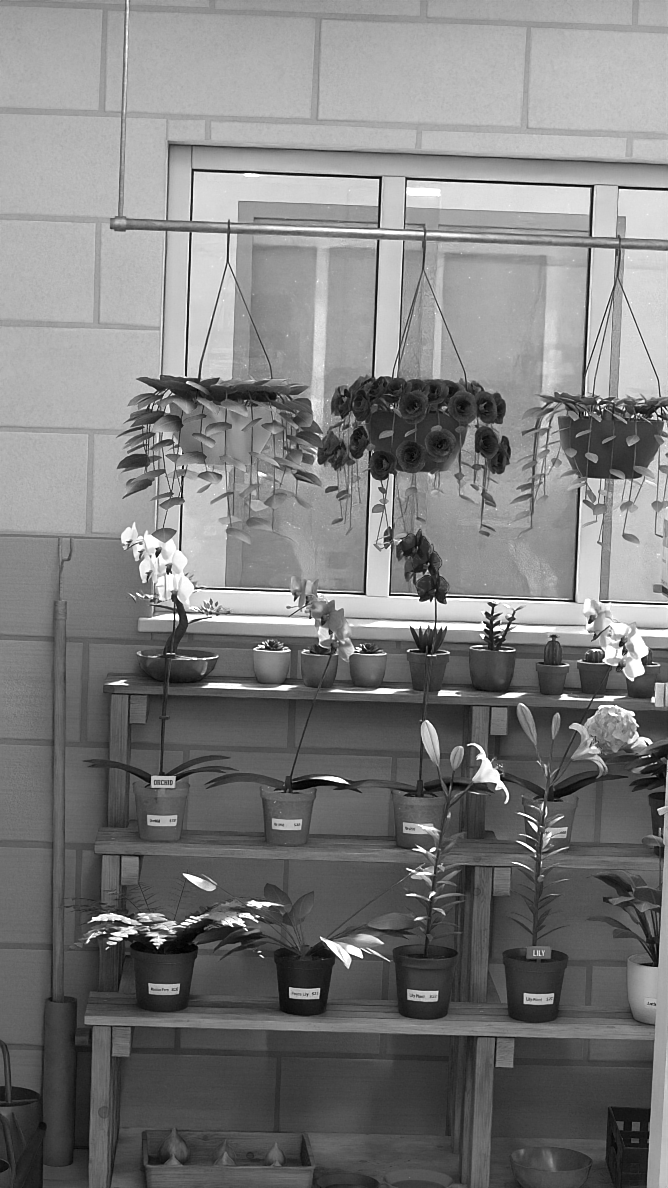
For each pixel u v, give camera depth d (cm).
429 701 568.4
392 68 576.4
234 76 575.5
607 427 522.5
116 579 584.8
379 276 593.0
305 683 573.7
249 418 521.5
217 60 575.0
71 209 577.1
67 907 538.4
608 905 595.2
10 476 582.0
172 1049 595.2
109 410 581.3
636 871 594.7
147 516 583.8
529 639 586.9
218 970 593.7
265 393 520.2
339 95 576.5
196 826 590.5
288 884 592.5
